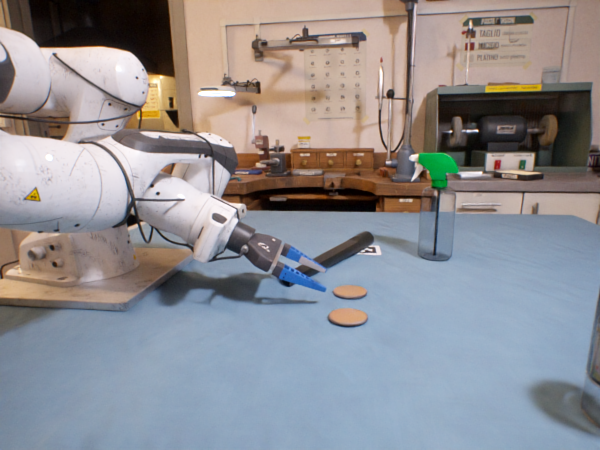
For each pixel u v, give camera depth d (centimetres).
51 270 69.4
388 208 141.5
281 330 53.7
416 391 40.8
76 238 66.5
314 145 200.6
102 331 54.2
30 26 221.8
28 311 60.7
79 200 43.7
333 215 126.9
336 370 44.6
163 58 454.8
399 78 187.4
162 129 474.2
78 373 44.7
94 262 68.4
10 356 48.4
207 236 55.5
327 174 160.2
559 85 149.2
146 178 53.1
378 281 70.7
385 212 130.4
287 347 49.5
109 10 451.2
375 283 69.8
